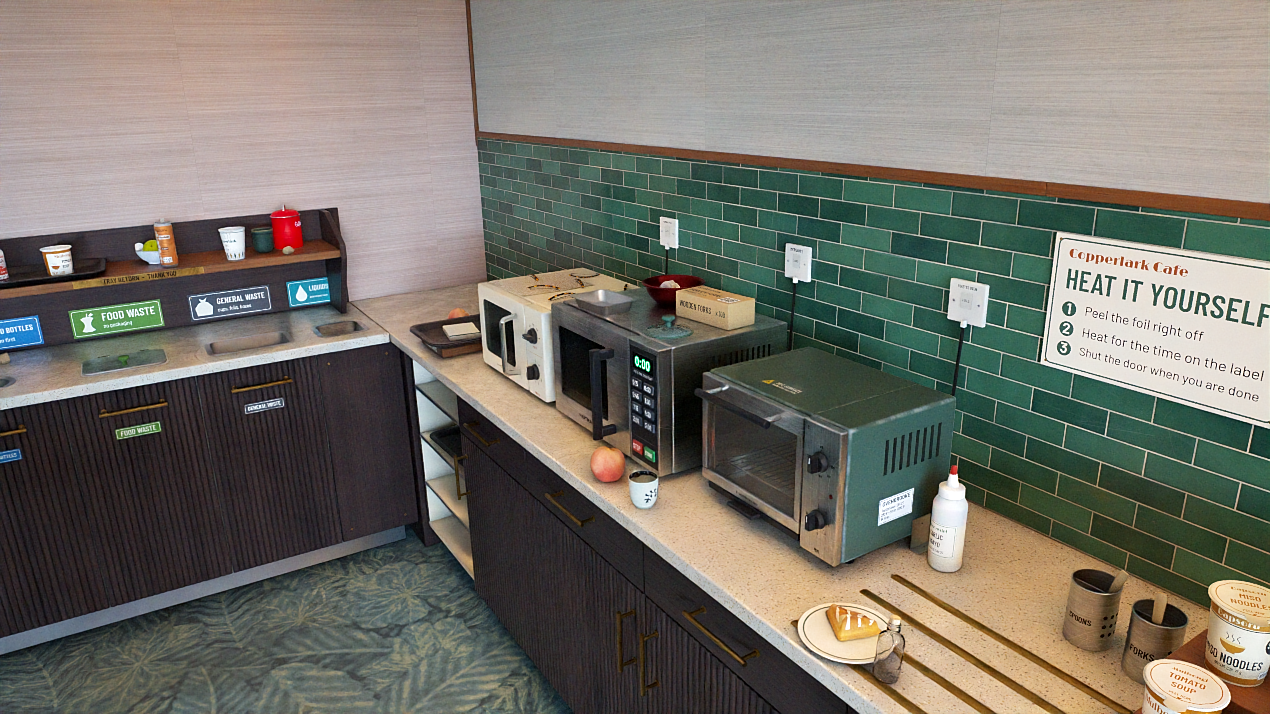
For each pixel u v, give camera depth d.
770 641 1.396
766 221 2.179
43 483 2.653
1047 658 1.292
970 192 1.648
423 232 3.700
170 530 2.897
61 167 2.938
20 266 2.918
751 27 2.109
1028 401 1.621
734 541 1.648
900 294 1.845
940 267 1.742
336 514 3.208
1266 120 1.211
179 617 2.969
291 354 2.940
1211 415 1.340
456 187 3.730
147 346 3.006
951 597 1.452
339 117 3.396
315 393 3.055
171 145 3.104
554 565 2.265
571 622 2.234
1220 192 1.280
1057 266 1.516
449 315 3.096
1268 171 1.220
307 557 3.264
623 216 2.778
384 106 3.480
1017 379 1.634
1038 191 1.522
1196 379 1.346
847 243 1.952
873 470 1.486
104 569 2.812
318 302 3.506
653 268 2.679
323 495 3.162
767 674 1.499
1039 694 1.216
